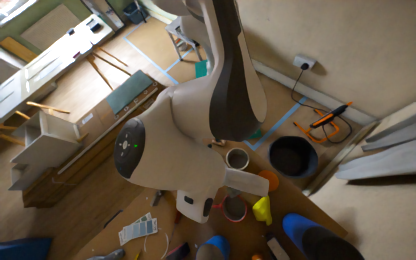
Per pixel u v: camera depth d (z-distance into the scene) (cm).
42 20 241.9
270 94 149.6
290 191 49.6
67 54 159.8
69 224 152.8
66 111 232.0
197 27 59.1
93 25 166.9
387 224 37.8
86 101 236.1
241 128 16.2
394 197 42.7
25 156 129.7
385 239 35.2
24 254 130.7
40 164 142.6
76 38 171.5
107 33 151.8
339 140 116.2
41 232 158.3
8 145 247.0
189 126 19.6
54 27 255.3
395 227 35.6
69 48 164.5
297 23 99.3
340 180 78.8
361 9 72.4
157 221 57.6
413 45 68.1
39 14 241.7
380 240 36.0
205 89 17.0
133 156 14.8
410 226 33.1
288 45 116.1
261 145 131.4
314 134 123.0
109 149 168.8
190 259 49.6
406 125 51.7
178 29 148.7
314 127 112.7
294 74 132.2
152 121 17.1
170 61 217.7
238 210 51.0
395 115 89.0
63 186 160.4
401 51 72.3
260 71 162.4
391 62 77.9
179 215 54.2
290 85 143.2
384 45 75.3
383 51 77.2
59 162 153.8
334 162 103.8
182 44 192.6
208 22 17.1
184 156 18.1
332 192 75.3
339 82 106.6
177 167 17.3
